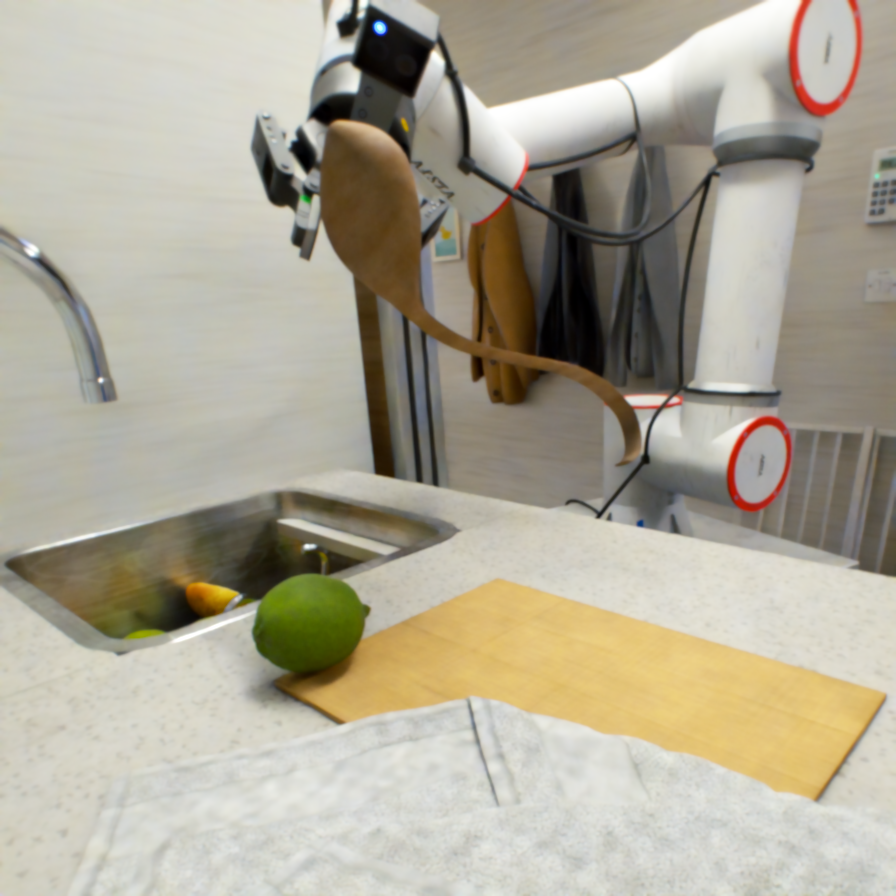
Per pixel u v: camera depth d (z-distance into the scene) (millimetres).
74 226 729
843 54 737
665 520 982
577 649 458
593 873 259
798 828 270
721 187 799
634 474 929
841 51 734
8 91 672
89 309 572
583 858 265
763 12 726
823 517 2131
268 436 935
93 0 707
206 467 881
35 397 733
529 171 765
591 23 2247
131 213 765
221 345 865
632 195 2193
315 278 941
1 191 681
